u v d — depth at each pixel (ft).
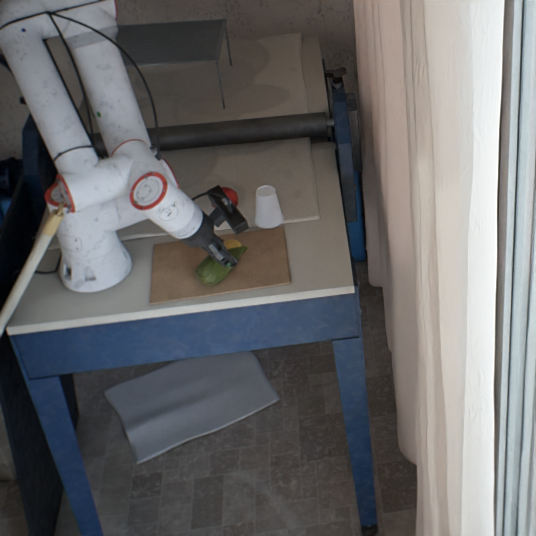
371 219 10.282
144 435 9.088
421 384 5.780
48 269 6.645
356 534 8.142
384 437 9.062
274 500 8.451
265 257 6.719
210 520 8.276
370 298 10.821
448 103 3.978
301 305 6.574
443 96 3.974
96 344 6.434
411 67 4.498
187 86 9.023
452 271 4.459
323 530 8.179
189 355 6.639
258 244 6.852
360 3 8.864
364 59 9.187
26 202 7.326
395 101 6.492
